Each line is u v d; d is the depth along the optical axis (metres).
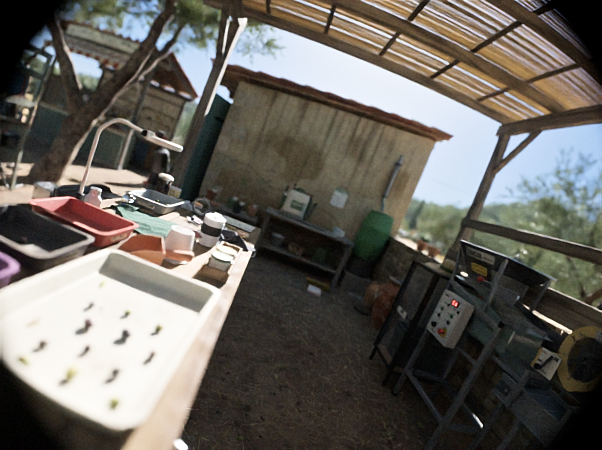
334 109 4.653
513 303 1.809
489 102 2.728
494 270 1.761
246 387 1.703
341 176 4.844
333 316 3.345
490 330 1.660
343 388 2.071
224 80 4.640
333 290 4.323
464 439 1.923
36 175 3.475
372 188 4.920
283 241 4.948
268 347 2.220
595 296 5.759
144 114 8.391
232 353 1.971
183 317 0.635
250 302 2.850
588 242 5.545
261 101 4.544
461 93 2.723
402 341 2.237
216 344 1.995
